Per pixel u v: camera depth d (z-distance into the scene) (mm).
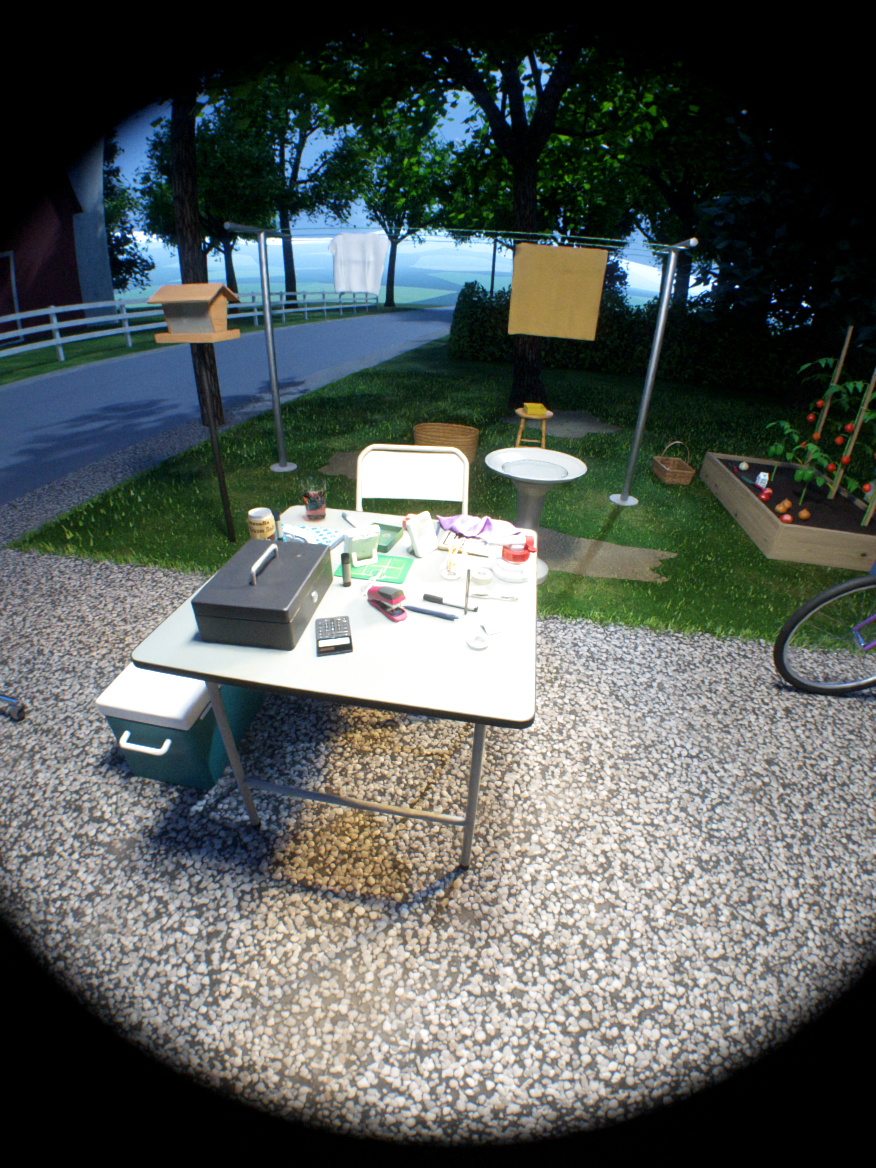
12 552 2638
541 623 2315
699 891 1256
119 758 1524
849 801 1496
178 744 1351
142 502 3316
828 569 2956
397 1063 903
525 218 5405
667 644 2221
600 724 1787
